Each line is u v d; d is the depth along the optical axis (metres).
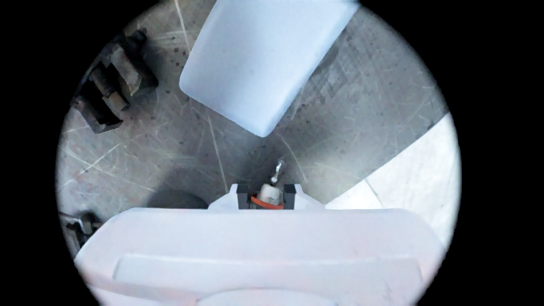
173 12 0.095
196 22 0.100
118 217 0.102
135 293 0.058
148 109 0.128
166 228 0.096
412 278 0.066
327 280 0.071
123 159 0.149
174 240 0.089
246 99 0.094
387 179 1.216
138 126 0.134
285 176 0.163
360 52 0.111
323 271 0.074
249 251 0.083
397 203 1.347
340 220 0.098
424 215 1.449
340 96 0.127
